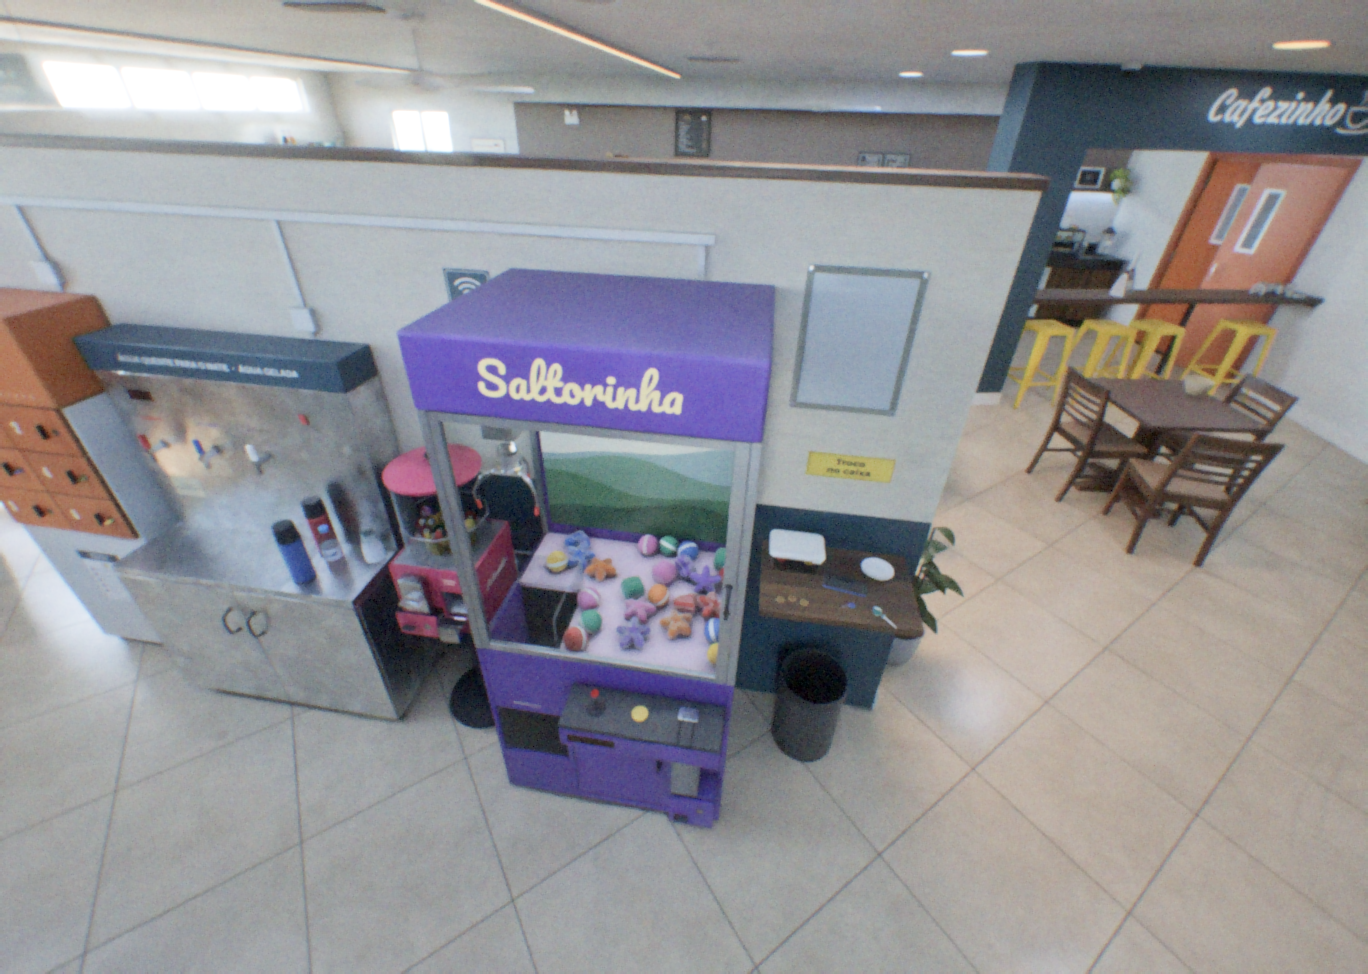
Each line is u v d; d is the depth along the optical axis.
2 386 1.990
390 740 2.423
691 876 2.020
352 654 2.212
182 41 4.297
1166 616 3.159
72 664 2.705
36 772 2.269
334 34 3.721
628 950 1.837
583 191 1.637
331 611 2.088
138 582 2.182
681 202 1.612
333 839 2.091
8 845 2.047
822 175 1.512
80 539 2.411
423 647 2.553
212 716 2.496
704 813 1.926
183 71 6.145
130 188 1.849
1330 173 5.141
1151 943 1.889
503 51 4.482
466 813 2.180
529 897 1.953
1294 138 4.443
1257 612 3.204
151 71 5.849
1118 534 3.785
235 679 2.448
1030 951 1.862
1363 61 3.485
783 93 6.682
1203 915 1.960
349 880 1.982
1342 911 1.981
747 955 1.834
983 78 5.687
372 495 2.148
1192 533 3.816
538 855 2.064
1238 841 2.167
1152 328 5.218
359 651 2.194
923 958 1.839
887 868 2.058
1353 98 4.328
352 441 2.024
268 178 1.761
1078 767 2.401
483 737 2.445
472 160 1.629
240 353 1.889
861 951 1.850
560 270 1.769
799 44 3.503
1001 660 2.870
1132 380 4.152
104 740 2.390
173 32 3.887
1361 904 2.001
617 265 1.733
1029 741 2.496
